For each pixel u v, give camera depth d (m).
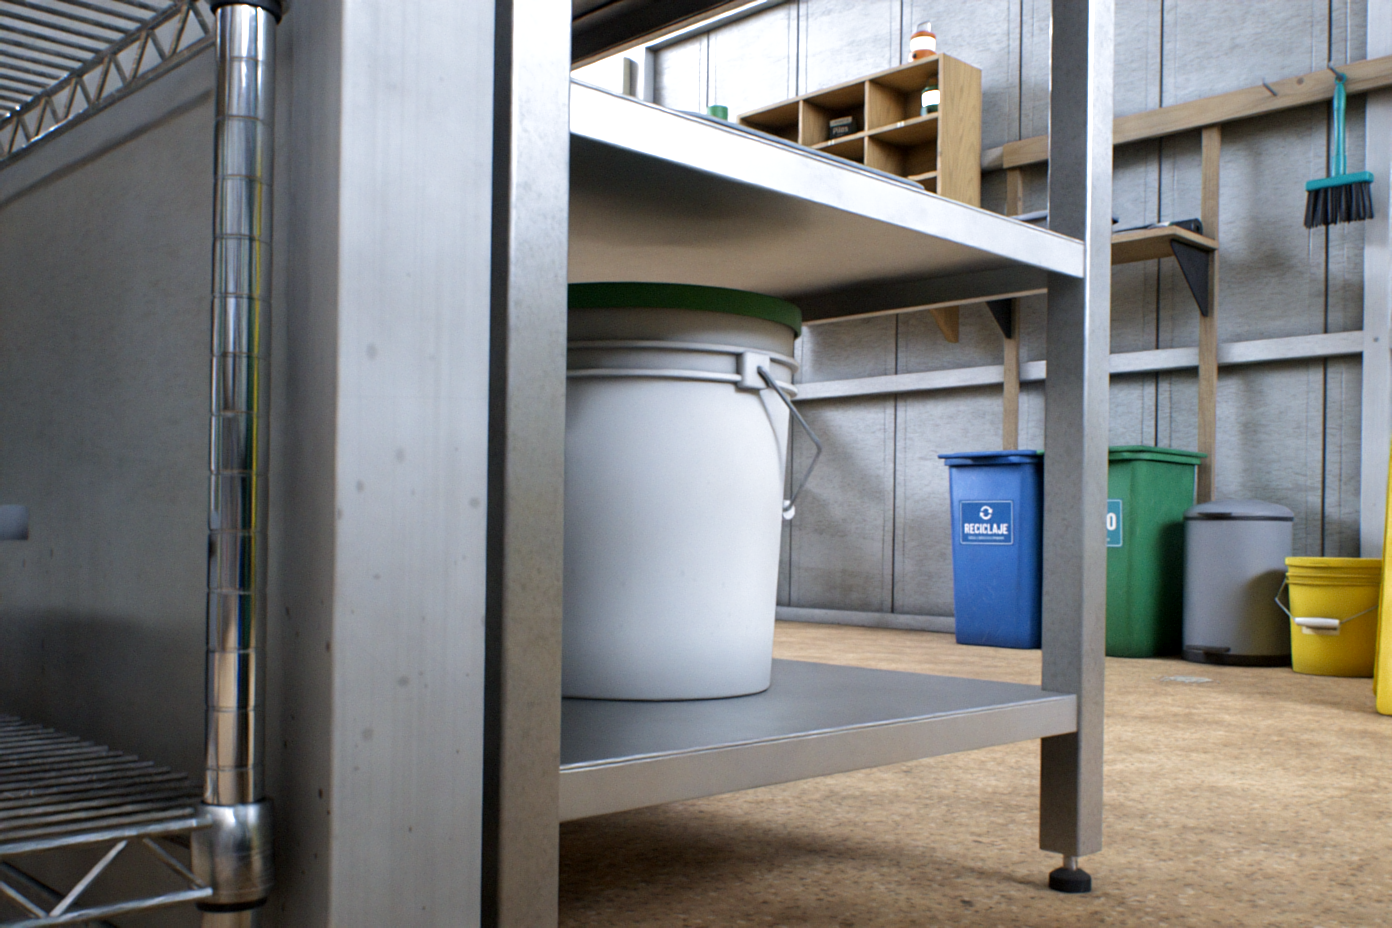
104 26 0.709
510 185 0.666
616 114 0.717
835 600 4.434
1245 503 3.115
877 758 0.880
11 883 0.885
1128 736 1.934
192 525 0.697
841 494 4.421
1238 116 3.375
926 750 0.918
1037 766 1.663
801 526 4.547
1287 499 3.370
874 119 4.066
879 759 0.882
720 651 0.985
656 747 0.759
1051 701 1.032
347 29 0.582
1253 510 3.082
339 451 0.582
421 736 0.611
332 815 0.581
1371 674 2.863
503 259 0.668
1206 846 1.237
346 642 0.584
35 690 0.868
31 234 0.885
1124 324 3.697
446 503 0.620
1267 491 3.407
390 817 0.600
